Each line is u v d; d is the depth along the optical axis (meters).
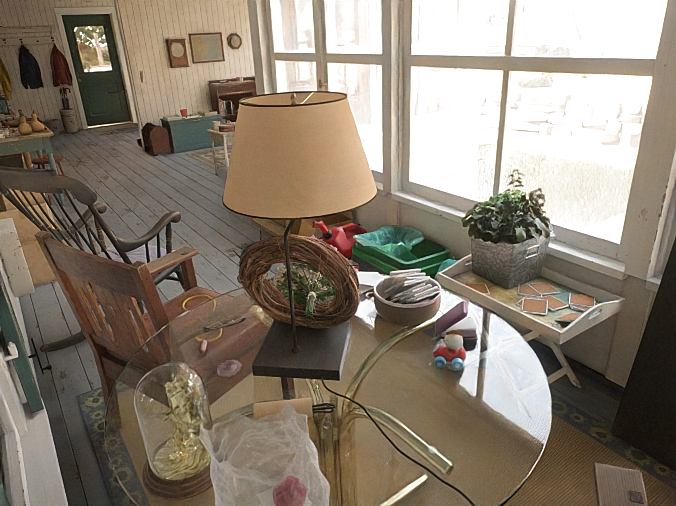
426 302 1.494
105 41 9.719
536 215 2.237
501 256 2.267
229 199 1.143
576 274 2.345
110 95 10.072
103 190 5.794
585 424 2.130
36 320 3.142
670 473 1.885
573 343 2.457
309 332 1.464
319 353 1.367
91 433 2.207
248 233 4.350
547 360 2.550
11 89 9.011
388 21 2.843
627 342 2.207
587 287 2.226
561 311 2.109
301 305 1.487
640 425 1.978
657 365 1.915
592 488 1.840
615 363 2.281
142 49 7.248
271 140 1.052
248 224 4.565
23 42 8.883
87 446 2.147
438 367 1.341
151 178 6.194
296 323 1.485
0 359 1.153
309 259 1.279
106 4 9.433
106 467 2.029
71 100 9.589
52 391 2.495
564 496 1.814
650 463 1.931
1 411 1.159
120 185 5.959
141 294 1.564
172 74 7.582
